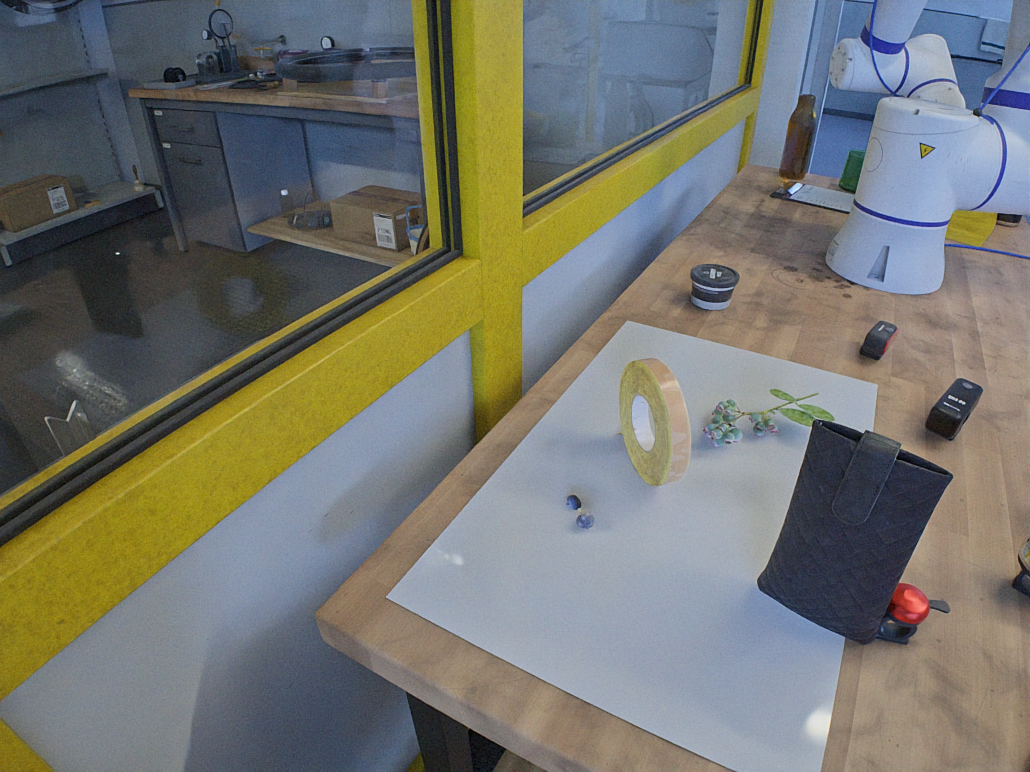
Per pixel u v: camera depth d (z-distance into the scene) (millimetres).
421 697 447
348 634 458
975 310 920
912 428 669
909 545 381
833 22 2789
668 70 2125
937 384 744
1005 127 861
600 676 429
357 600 482
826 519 408
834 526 406
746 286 976
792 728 393
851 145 5458
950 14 5717
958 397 648
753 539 535
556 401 710
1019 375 763
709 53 2031
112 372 2195
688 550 526
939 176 871
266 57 2959
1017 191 880
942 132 837
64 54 3297
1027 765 355
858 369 772
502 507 567
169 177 2960
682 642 451
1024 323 887
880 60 1093
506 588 492
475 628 461
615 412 691
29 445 1833
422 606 477
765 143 2090
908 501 368
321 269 2968
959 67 3220
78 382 2138
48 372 2193
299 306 2638
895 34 1041
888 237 944
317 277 2890
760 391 727
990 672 418
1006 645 436
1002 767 357
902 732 386
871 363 784
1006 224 1271
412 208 2641
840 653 439
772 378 751
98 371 2200
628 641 452
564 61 2290
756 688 419
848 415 688
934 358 797
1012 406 704
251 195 2880
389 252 2635
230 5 2930
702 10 1971
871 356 793
